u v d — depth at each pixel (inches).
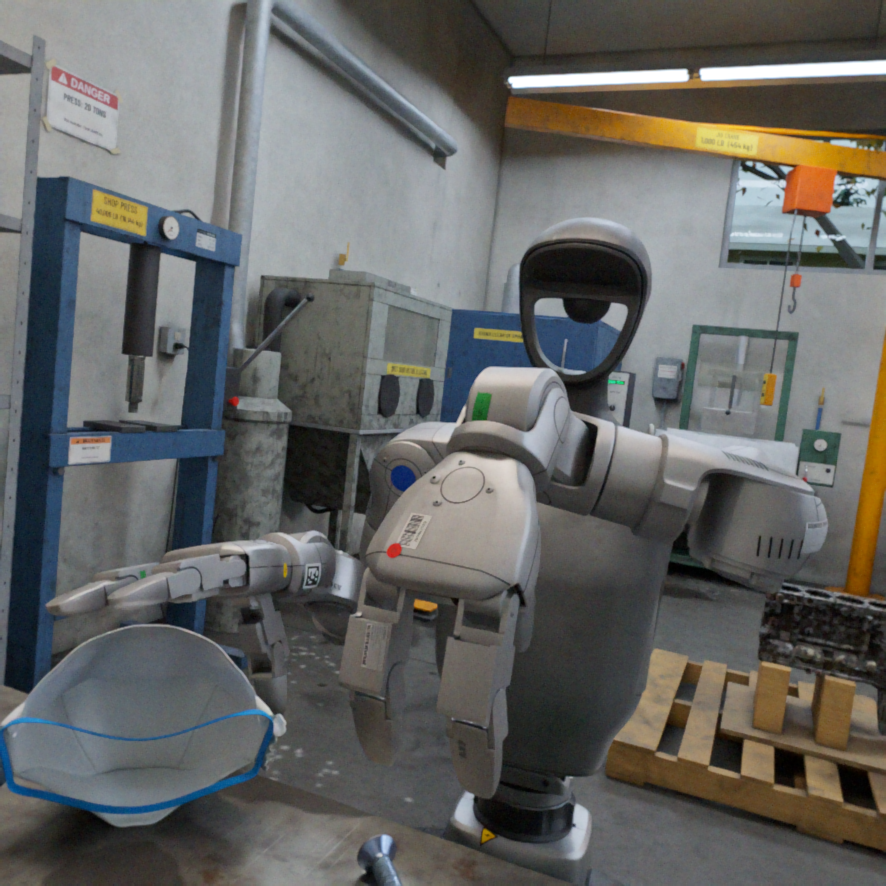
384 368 143.41
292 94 150.25
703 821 89.06
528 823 28.13
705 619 173.77
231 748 20.52
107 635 18.07
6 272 100.65
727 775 91.87
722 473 19.10
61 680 18.30
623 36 230.12
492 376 17.67
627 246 25.29
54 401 91.51
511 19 227.21
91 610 20.28
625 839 83.69
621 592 25.73
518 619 18.29
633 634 26.10
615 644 26.09
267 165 146.20
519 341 211.50
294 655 125.66
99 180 111.97
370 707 15.71
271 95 144.54
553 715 26.74
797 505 18.34
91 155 110.15
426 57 198.67
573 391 27.66
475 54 226.20
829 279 220.81
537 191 251.71
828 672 101.06
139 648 18.93
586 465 20.64
